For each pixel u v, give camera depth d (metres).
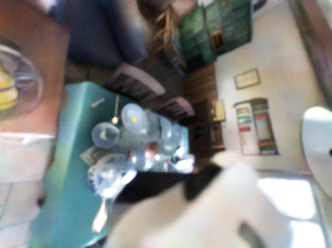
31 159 0.868
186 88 3.364
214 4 2.311
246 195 0.060
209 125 2.306
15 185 0.794
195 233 0.050
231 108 2.525
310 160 0.612
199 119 2.473
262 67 2.344
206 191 0.059
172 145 1.097
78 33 0.840
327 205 1.549
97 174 0.452
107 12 1.064
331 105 1.676
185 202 0.062
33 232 0.492
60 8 0.604
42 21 0.523
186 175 0.183
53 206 0.475
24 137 0.856
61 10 0.628
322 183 0.541
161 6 2.432
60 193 0.463
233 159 0.065
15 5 0.462
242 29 2.343
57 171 0.519
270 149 1.885
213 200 0.055
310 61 1.947
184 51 2.700
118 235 0.062
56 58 0.545
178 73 3.337
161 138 1.047
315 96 1.827
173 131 1.230
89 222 0.523
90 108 0.595
